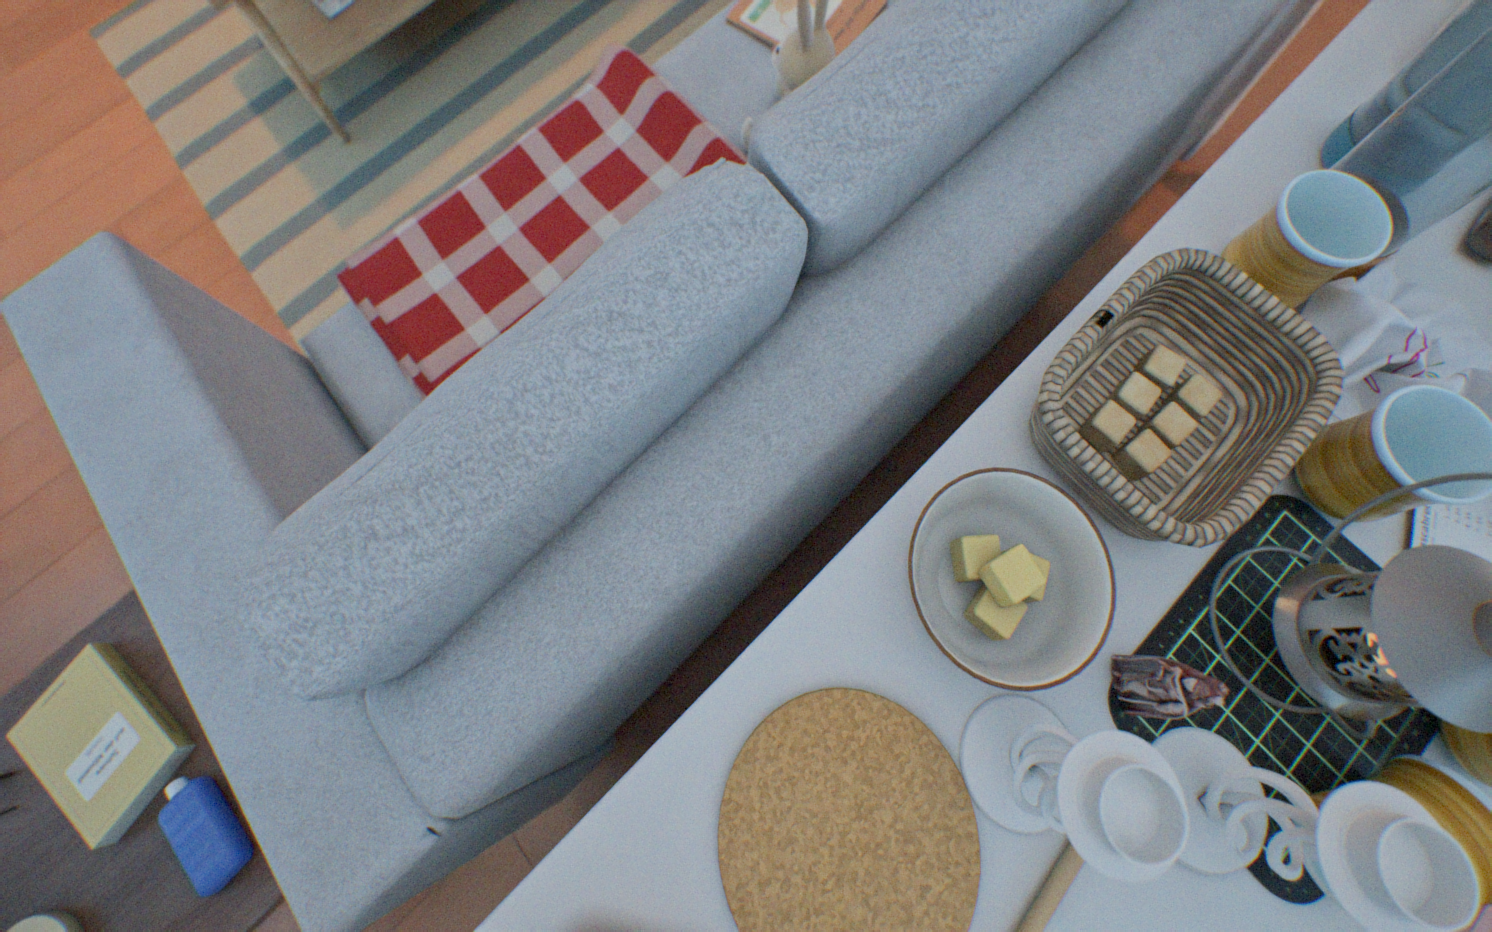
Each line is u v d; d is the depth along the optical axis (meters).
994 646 0.459
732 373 0.649
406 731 0.563
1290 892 0.414
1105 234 1.525
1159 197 1.547
